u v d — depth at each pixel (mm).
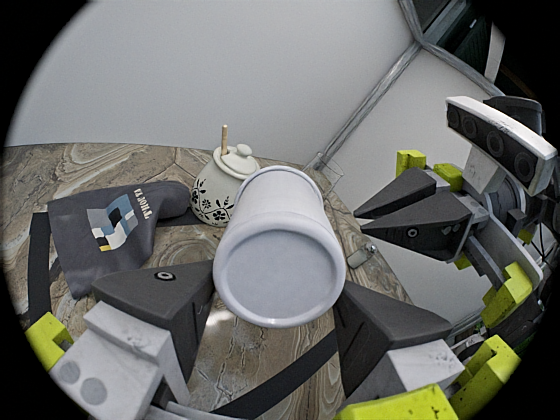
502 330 135
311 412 173
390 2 265
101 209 206
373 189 619
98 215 197
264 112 451
